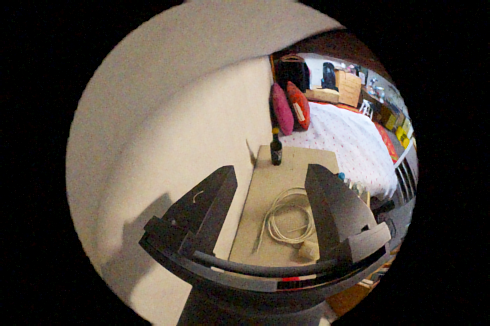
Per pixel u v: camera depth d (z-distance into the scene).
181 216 0.057
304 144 0.965
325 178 0.064
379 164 0.529
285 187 0.444
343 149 0.794
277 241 0.341
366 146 0.702
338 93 1.422
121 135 0.053
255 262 0.317
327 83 1.461
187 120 0.154
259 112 0.566
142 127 0.087
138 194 0.090
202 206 0.063
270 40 0.162
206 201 0.066
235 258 0.343
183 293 0.117
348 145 0.761
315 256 0.244
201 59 0.083
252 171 0.529
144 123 0.088
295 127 1.146
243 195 0.443
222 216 0.076
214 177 0.090
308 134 1.043
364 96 1.153
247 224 0.410
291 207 0.393
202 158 0.202
